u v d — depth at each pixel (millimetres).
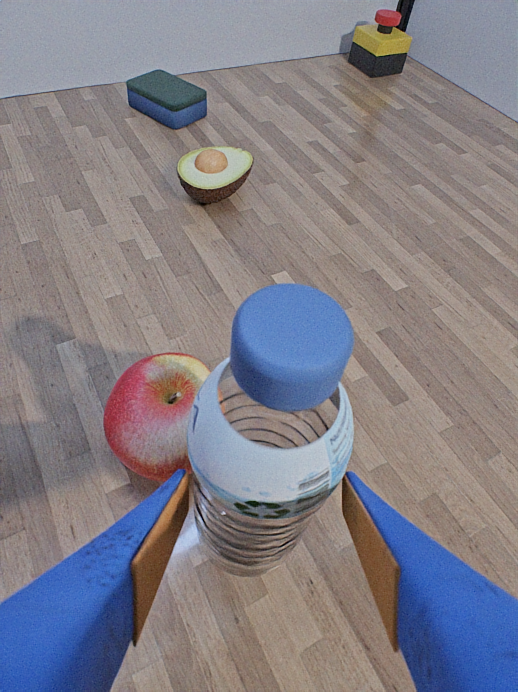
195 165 466
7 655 69
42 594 86
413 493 308
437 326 405
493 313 421
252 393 121
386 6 759
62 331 367
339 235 473
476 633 75
